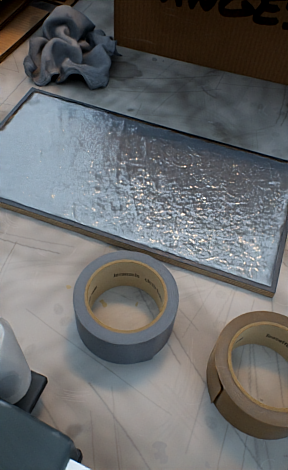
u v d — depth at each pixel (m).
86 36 0.750
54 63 0.691
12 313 0.460
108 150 0.601
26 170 0.568
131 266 0.455
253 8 0.662
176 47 0.745
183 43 0.736
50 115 0.636
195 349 0.449
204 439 0.399
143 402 0.415
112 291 0.483
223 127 0.664
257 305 0.485
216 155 0.609
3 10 0.770
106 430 0.398
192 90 0.714
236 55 0.723
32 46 0.691
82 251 0.512
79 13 0.718
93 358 0.437
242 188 0.574
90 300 0.451
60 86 0.697
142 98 0.693
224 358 0.396
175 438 0.398
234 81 0.735
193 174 0.584
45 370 0.427
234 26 0.690
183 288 0.491
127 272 0.465
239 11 0.671
